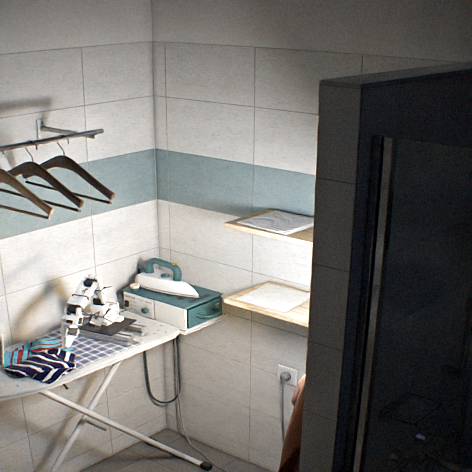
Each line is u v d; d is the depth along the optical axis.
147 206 3.249
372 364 1.966
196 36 2.868
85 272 3.106
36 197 2.301
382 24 2.407
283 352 3.126
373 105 1.723
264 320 3.131
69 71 2.770
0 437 3.015
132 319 3.017
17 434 3.076
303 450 2.142
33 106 2.705
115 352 2.838
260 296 2.883
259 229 2.680
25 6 2.558
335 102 1.721
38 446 3.178
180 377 3.556
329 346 1.962
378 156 1.757
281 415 3.252
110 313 2.971
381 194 1.789
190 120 3.020
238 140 2.910
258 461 3.439
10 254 2.817
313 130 2.696
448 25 2.277
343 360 1.956
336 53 2.540
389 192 1.776
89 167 2.969
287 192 2.853
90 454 3.422
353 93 1.686
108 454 3.509
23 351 2.809
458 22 2.255
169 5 2.895
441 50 2.319
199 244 3.211
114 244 3.176
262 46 2.708
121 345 2.893
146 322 3.091
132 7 2.887
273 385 3.222
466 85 2.022
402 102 1.809
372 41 2.448
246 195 2.975
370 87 1.697
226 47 2.800
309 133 2.710
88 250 3.084
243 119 2.864
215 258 3.182
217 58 2.842
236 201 3.015
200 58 2.889
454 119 2.023
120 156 3.065
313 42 2.580
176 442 3.636
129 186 3.145
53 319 3.052
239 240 3.071
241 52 2.768
